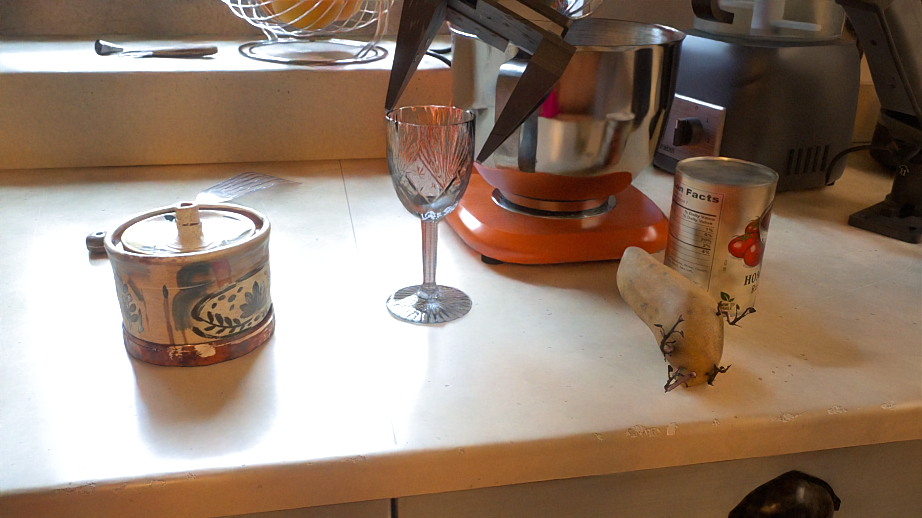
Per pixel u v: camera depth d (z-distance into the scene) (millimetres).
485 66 689
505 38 605
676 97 964
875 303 685
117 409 511
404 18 567
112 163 993
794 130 910
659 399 538
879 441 550
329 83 1005
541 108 675
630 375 566
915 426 551
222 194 855
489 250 723
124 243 553
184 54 1042
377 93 1022
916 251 800
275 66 1004
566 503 543
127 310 556
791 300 687
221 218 612
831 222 873
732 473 562
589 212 770
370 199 906
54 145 971
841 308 675
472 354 588
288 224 826
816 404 537
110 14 1215
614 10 1070
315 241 785
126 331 572
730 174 645
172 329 548
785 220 876
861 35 785
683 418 518
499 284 702
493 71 684
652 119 705
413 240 794
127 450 473
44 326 611
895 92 813
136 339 562
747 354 598
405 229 821
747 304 658
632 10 1075
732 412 526
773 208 912
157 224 598
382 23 1299
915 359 597
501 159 668
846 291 707
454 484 492
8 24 1193
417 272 722
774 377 568
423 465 482
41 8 1194
